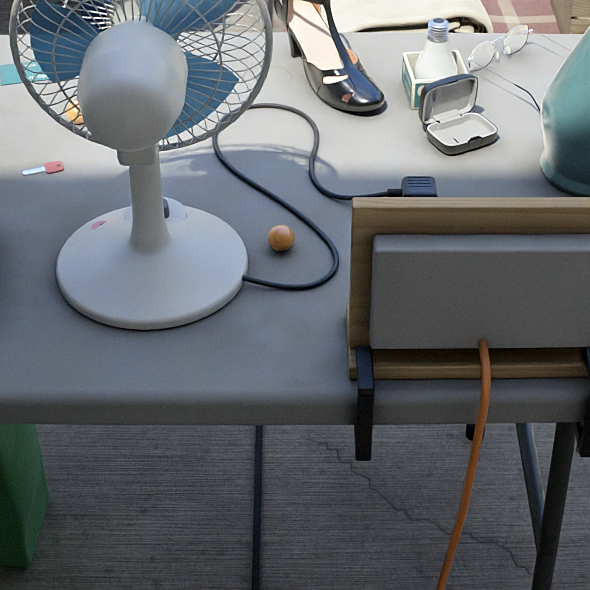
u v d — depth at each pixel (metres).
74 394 1.392
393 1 3.451
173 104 1.317
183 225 1.567
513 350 1.420
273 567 2.142
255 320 1.484
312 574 2.132
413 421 1.410
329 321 1.483
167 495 2.261
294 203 1.654
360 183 1.688
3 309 1.494
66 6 1.444
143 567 2.139
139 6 1.454
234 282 1.511
